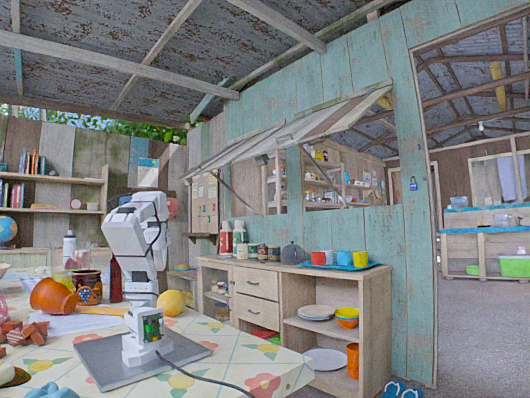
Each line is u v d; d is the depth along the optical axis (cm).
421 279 147.6
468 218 438.4
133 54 205.5
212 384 34.1
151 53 199.3
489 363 154.6
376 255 169.2
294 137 148.7
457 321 235.4
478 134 612.9
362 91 179.5
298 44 210.5
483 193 667.0
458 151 480.6
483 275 379.7
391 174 580.9
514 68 280.8
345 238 186.5
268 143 172.6
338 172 455.8
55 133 252.0
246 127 273.4
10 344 39.0
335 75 198.2
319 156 375.0
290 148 228.4
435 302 142.6
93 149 278.3
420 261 148.9
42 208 225.5
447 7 139.7
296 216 219.9
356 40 185.4
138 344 39.3
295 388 37.9
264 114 254.6
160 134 1589.7
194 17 173.2
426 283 145.3
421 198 150.8
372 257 171.1
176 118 358.0
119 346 42.6
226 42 204.1
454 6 136.8
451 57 290.4
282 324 173.4
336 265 171.5
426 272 145.9
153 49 195.9
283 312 174.9
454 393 130.3
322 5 169.9
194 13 167.8
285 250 189.6
